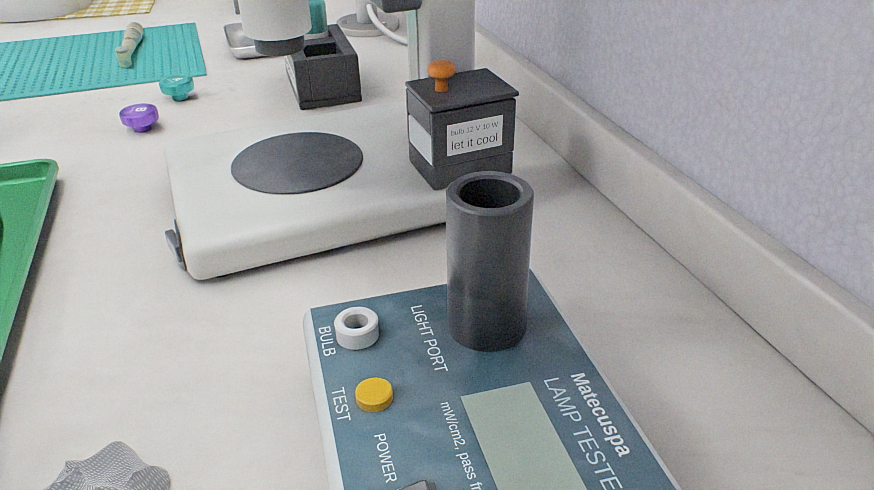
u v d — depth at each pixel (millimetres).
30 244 460
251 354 392
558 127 572
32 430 351
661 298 423
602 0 505
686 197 430
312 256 470
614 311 414
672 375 370
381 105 599
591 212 507
